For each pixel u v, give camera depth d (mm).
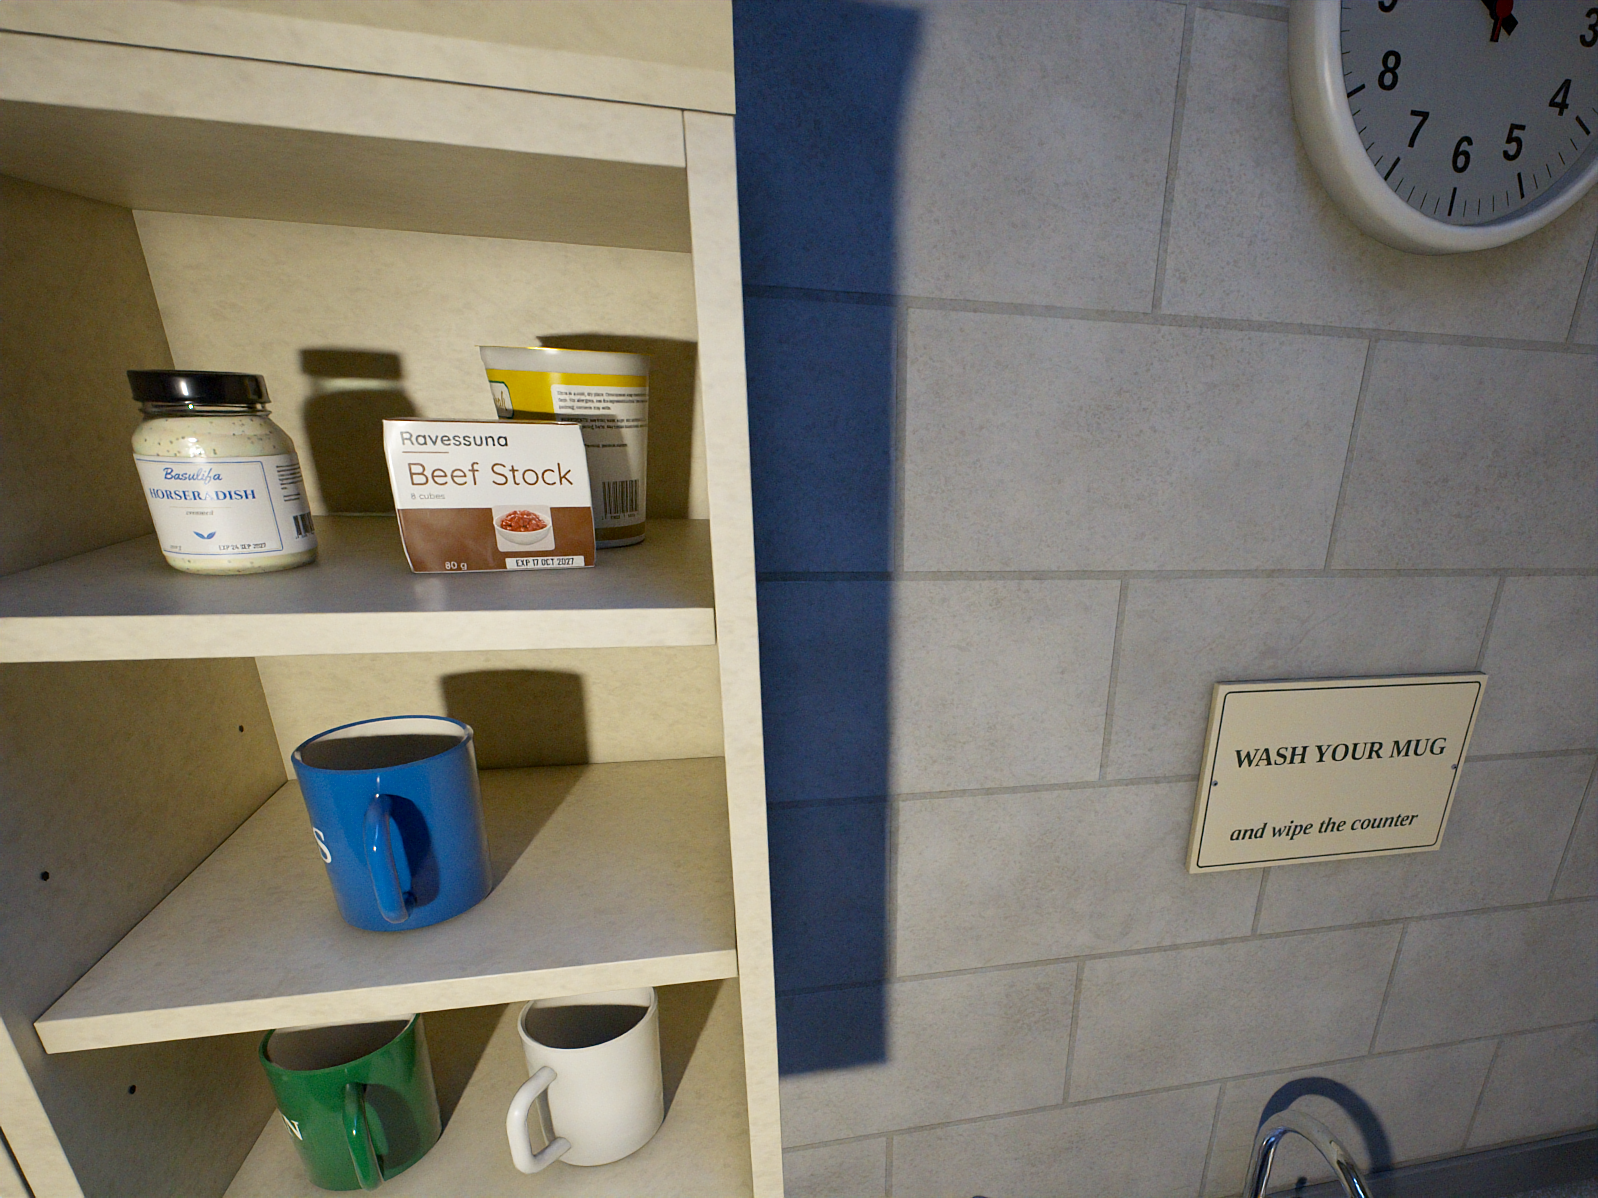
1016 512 727
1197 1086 1045
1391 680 868
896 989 884
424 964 452
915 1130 963
